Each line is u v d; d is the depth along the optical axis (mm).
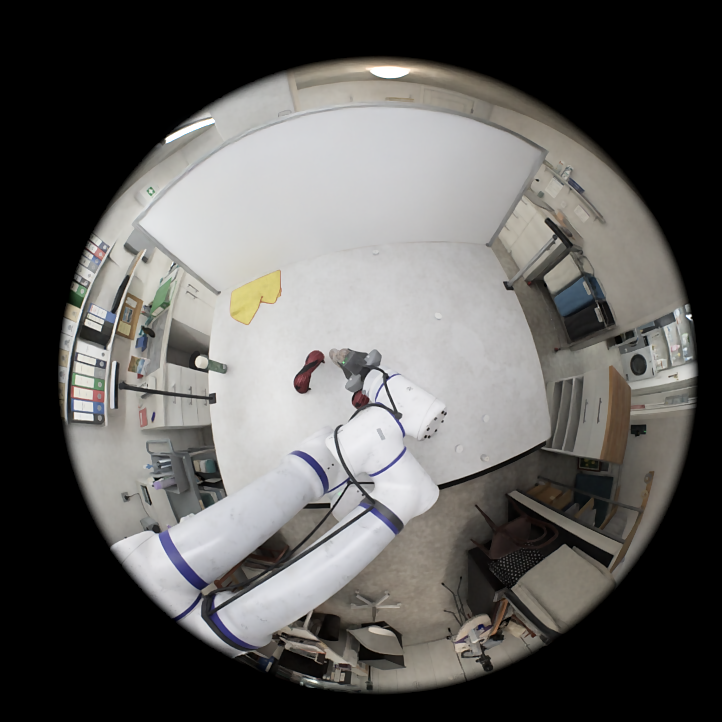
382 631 702
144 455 679
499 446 764
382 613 1143
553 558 457
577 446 937
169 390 866
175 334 1121
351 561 202
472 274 915
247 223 555
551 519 777
